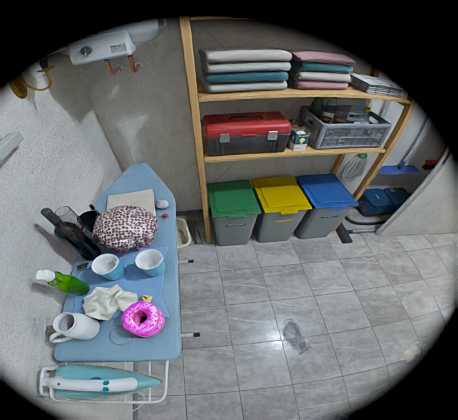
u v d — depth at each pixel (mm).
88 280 771
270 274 1659
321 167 1707
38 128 704
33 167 677
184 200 1942
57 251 764
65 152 875
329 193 1502
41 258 676
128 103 1178
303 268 1671
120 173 1542
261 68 783
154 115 1258
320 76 812
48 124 762
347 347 1281
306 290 1556
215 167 1646
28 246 626
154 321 601
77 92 984
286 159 1621
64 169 861
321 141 1097
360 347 1271
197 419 1091
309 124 1140
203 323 1459
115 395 521
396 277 1553
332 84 845
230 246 1848
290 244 1822
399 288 1494
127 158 1515
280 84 846
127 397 1074
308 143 1199
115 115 1233
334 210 1483
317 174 1662
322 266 1670
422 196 1343
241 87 850
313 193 1511
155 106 1210
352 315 1410
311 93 851
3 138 540
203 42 924
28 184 651
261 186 1591
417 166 1720
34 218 667
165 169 1628
